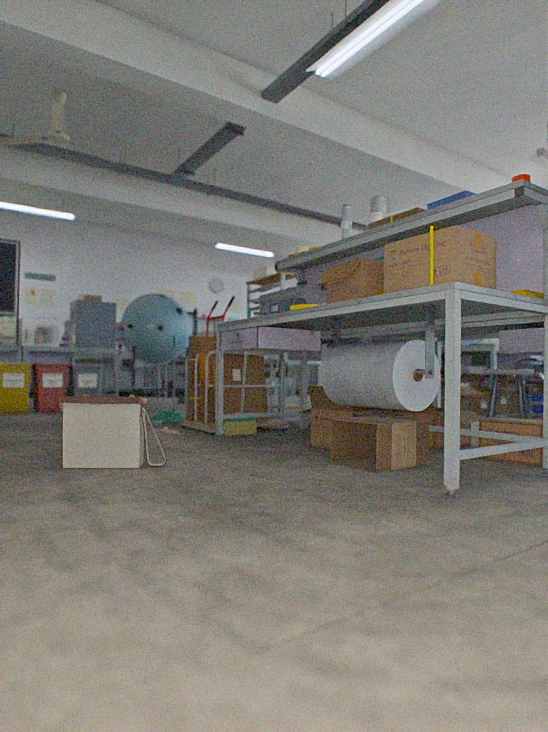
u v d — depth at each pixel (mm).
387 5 2951
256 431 3782
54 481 1951
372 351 2302
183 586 1002
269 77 4303
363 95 4632
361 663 736
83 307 5930
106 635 806
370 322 2887
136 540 1276
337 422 2459
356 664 734
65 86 4514
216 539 1294
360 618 876
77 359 8555
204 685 679
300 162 6143
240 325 3039
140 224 8783
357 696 659
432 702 646
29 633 806
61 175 6080
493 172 6302
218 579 1039
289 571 1087
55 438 3225
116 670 710
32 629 819
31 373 8134
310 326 3092
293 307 2795
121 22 3552
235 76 4105
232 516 1507
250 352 3674
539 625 850
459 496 1785
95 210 8032
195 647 776
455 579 1048
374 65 4171
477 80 4350
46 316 8266
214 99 4045
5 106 4853
